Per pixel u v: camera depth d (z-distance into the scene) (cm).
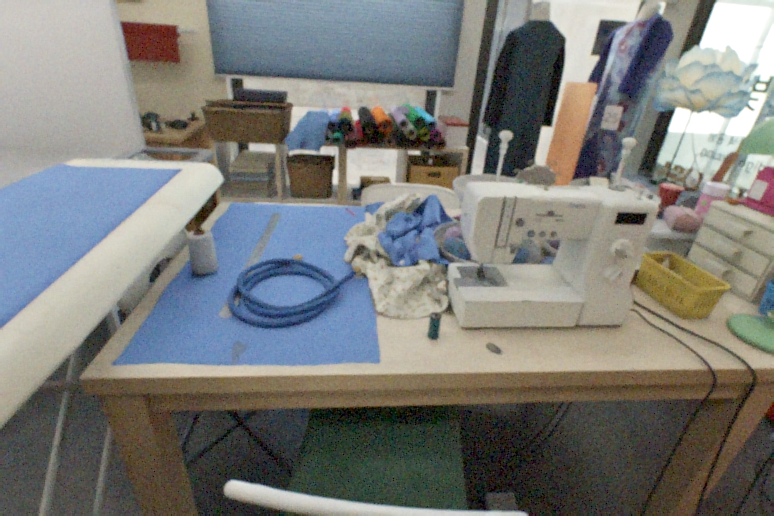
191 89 253.5
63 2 169.4
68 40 175.7
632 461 146.7
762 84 219.8
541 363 81.3
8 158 180.1
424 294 99.2
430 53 253.3
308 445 89.3
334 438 90.7
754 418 94.2
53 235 83.0
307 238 125.9
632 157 300.3
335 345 82.1
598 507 130.7
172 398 77.4
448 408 101.0
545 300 88.0
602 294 89.9
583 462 145.1
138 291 99.6
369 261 108.9
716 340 92.0
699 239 123.5
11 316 59.3
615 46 257.0
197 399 78.1
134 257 81.4
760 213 111.7
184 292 95.4
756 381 83.1
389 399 82.6
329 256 116.2
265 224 133.3
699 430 102.1
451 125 242.3
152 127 214.7
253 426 149.7
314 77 253.7
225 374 73.2
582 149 277.8
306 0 234.7
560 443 151.6
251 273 104.8
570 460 145.5
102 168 124.4
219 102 231.1
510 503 123.9
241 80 266.6
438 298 97.2
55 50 176.9
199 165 133.6
